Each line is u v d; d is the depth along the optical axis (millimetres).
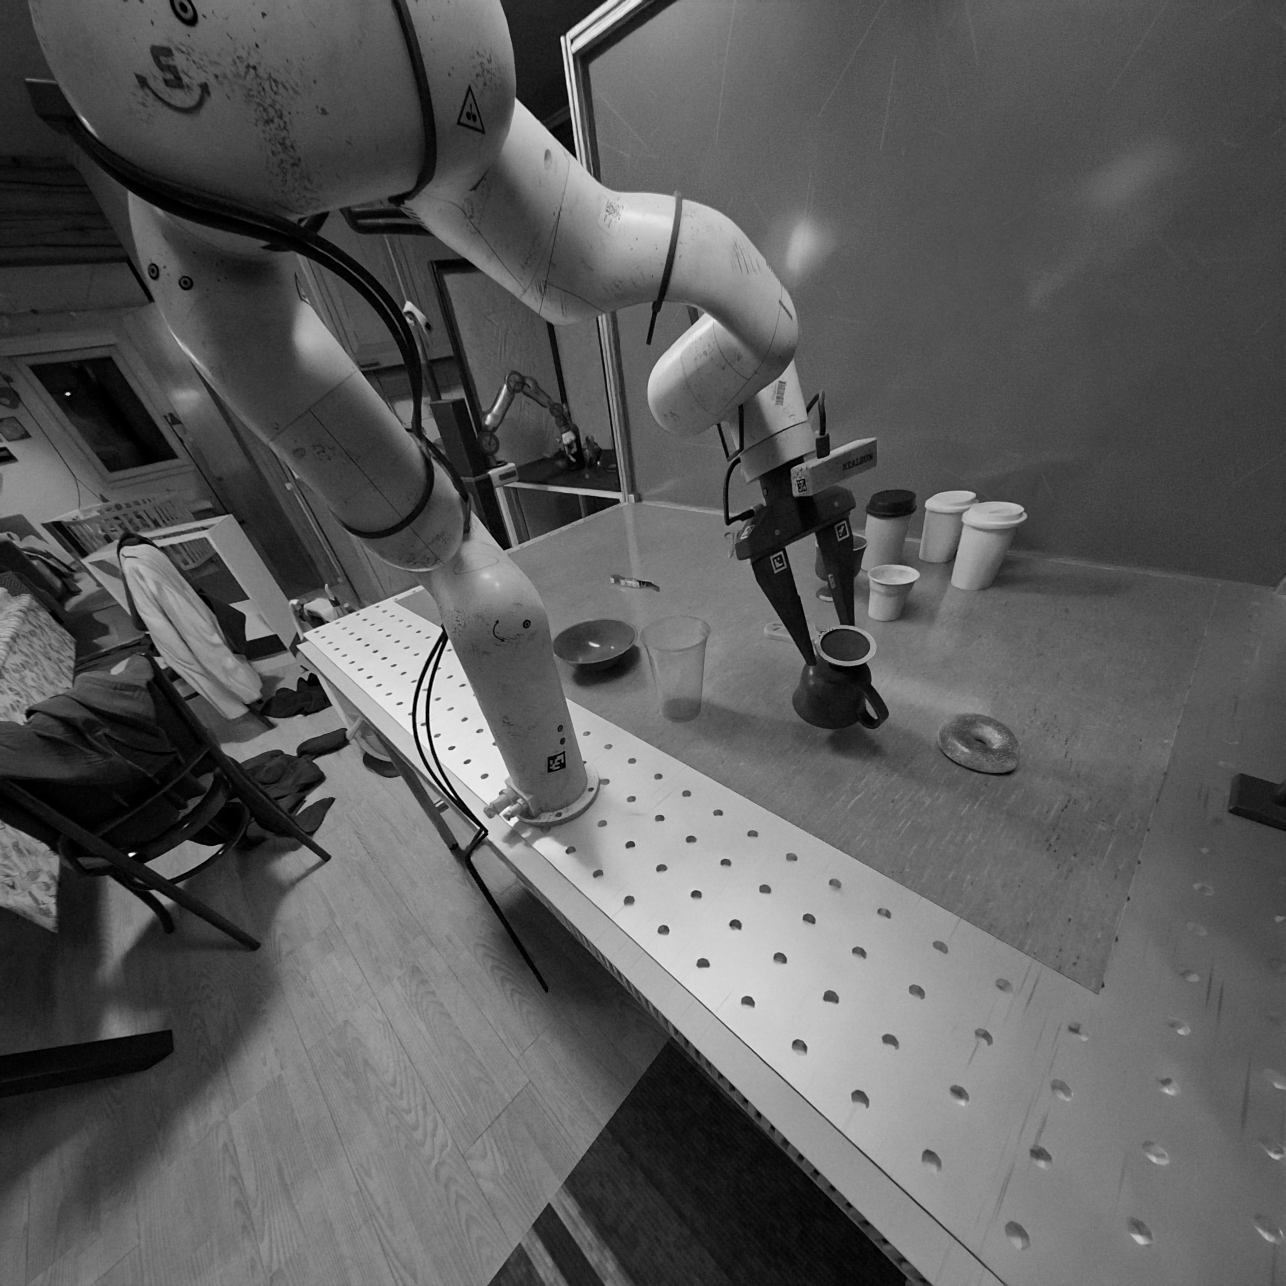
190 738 1363
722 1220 928
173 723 1309
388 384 3126
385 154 227
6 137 2357
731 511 1431
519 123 284
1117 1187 306
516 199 296
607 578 1177
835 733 656
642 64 1003
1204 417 744
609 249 326
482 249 317
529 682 480
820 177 904
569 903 515
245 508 3910
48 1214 1075
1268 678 630
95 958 1572
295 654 3161
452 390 3402
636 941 471
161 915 1557
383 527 361
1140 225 693
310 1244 982
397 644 1050
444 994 1334
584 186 311
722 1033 403
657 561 1219
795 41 834
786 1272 868
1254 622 722
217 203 211
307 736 2404
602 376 2958
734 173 992
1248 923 412
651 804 603
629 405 1484
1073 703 640
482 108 233
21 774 940
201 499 6283
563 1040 1207
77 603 4697
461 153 240
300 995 1386
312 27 198
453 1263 934
